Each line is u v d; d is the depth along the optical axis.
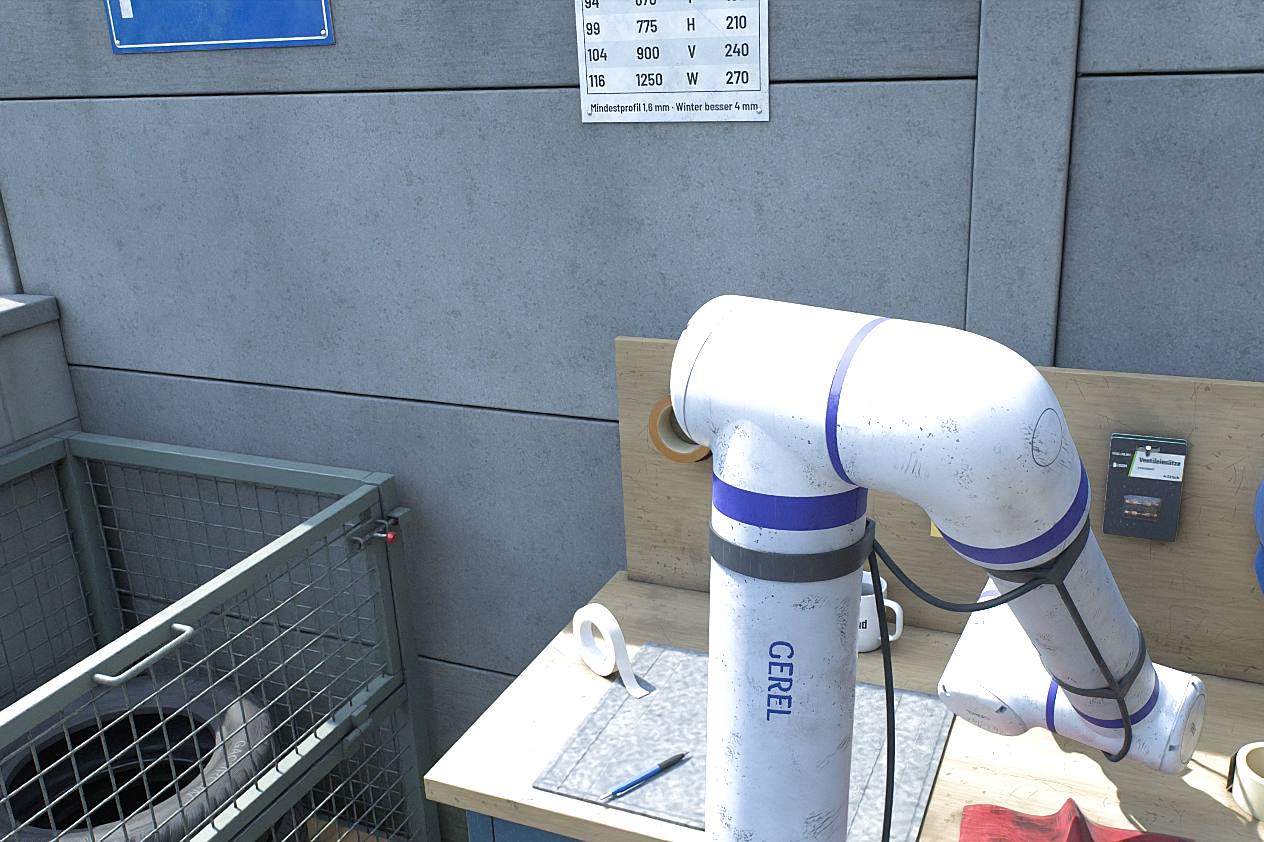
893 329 0.779
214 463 2.255
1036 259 1.572
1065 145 1.511
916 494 0.769
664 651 1.720
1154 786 1.385
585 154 1.813
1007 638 1.228
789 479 0.823
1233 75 1.426
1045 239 1.558
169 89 2.108
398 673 2.205
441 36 1.849
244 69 2.026
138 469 2.382
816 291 1.732
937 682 1.615
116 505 2.546
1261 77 1.413
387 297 2.060
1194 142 1.465
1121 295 1.559
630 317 1.874
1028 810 1.356
